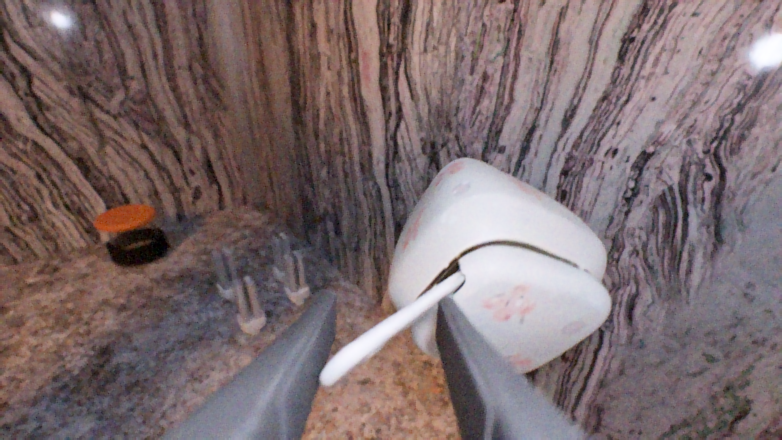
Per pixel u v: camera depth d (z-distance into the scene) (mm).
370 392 394
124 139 599
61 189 567
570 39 215
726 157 178
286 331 66
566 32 216
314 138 516
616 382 266
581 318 114
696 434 233
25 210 547
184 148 673
